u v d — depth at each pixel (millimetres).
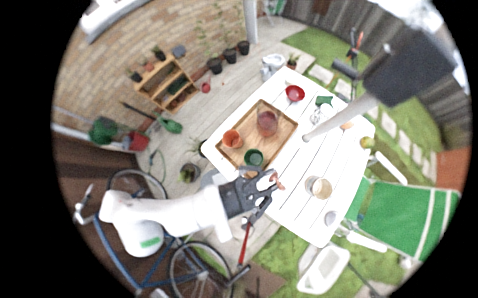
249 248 750
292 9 2416
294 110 525
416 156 1004
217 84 1535
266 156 433
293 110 525
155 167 1050
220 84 1534
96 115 518
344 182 386
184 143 1177
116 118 762
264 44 1999
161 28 701
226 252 722
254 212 187
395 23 994
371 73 109
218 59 1487
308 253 701
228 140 418
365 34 1726
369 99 138
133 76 684
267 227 845
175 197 925
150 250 68
